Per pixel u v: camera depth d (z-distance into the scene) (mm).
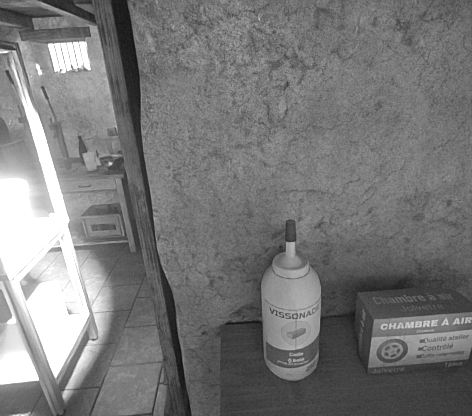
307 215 370
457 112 340
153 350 2095
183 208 364
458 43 314
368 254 399
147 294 2641
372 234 385
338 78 320
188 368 458
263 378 344
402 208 375
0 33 3020
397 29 309
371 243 392
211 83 320
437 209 382
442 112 339
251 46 307
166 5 290
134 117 408
